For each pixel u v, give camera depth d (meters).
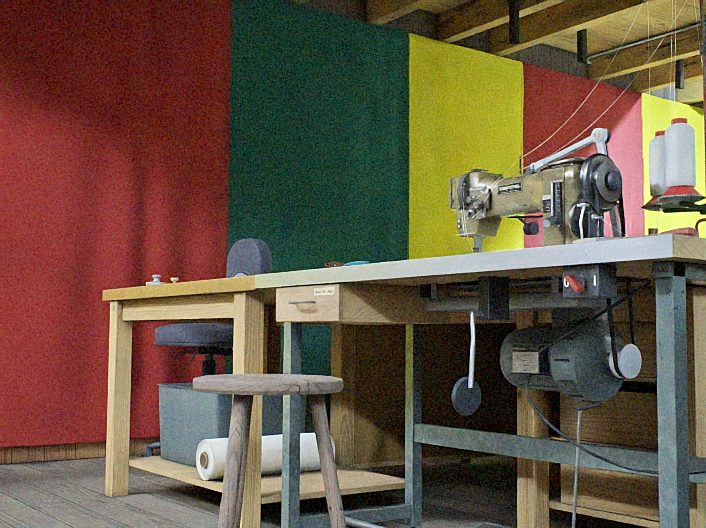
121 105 4.962
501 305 2.195
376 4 5.973
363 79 5.929
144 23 5.073
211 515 3.307
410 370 3.040
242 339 2.884
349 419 3.665
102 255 4.866
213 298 3.107
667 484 1.701
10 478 4.101
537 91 6.887
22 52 4.674
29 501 3.548
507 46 6.554
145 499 3.618
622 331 2.672
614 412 2.679
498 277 2.195
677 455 1.692
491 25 6.066
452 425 3.979
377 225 5.929
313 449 3.406
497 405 4.142
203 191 5.214
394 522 3.211
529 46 6.492
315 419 1.975
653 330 2.587
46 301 4.660
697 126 8.057
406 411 3.045
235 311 2.929
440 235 6.256
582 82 7.190
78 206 4.790
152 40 5.096
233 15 5.400
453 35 6.284
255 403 2.886
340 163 5.795
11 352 4.549
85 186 4.822
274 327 4.141
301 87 5.649
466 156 6.403
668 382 1.711
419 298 2.627
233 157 5.339
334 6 5.920
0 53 4.609
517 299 2.265
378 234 5.930
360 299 2.505
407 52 6.162
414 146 6.141
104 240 4.876
